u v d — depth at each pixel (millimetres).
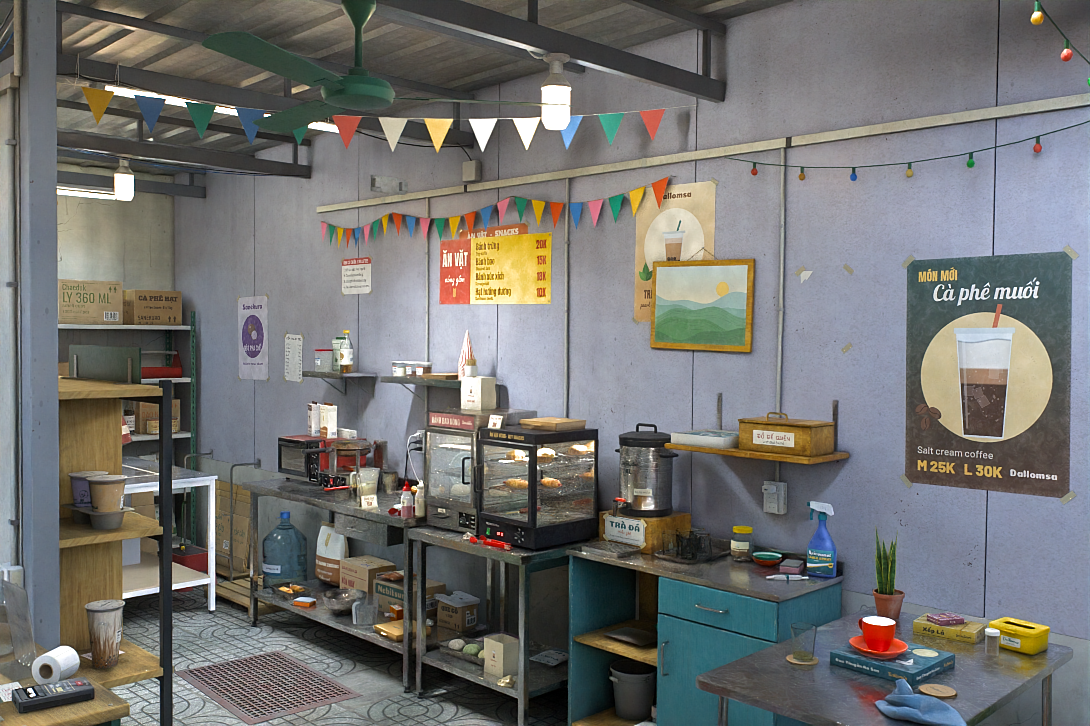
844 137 3684
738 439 3856
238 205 6932
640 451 4082
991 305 3339
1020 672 2837
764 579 3633
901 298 3562
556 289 4773
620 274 4488
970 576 3406
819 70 3776
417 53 4445
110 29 4157
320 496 5217
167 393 2610
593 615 4203
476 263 5175
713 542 4115
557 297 4769
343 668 5015
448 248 5333
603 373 4570
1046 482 3226
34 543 2256
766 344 3959
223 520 7033
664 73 3803
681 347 4234
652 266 4357
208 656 5178
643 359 4402
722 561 3913
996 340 3329
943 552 3470
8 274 2281
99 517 2561
